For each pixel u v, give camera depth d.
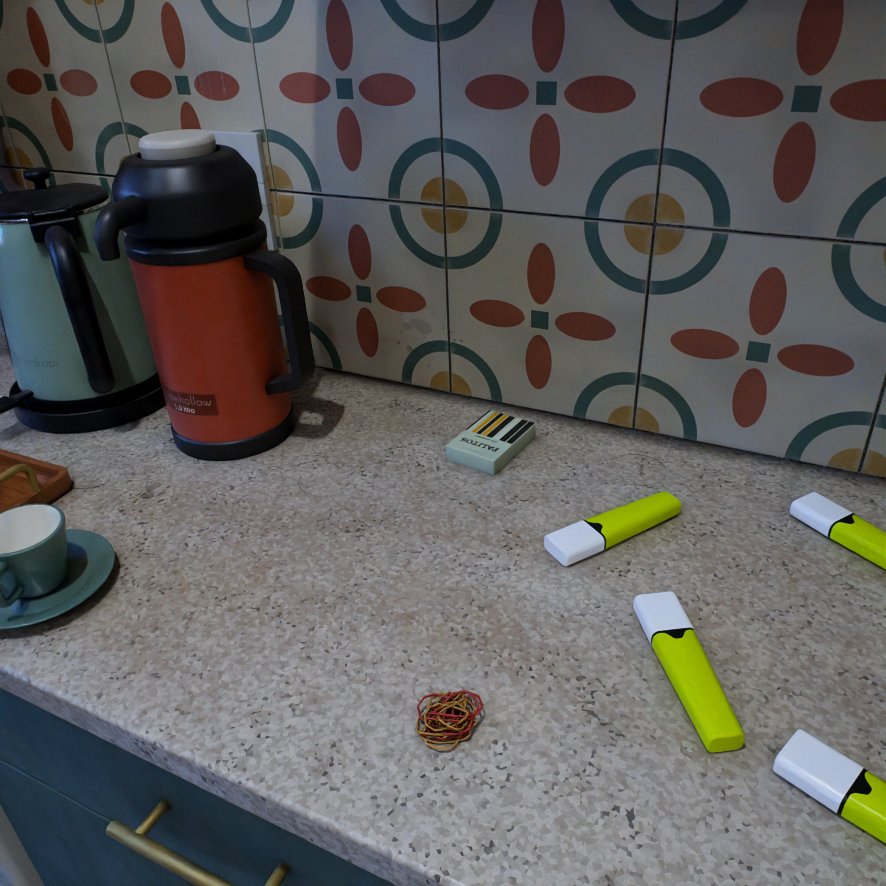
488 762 0.447
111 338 0.782
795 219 0.600
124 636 0.545
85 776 0.600
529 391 0.786
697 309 0.668
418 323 0.808
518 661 0.511
